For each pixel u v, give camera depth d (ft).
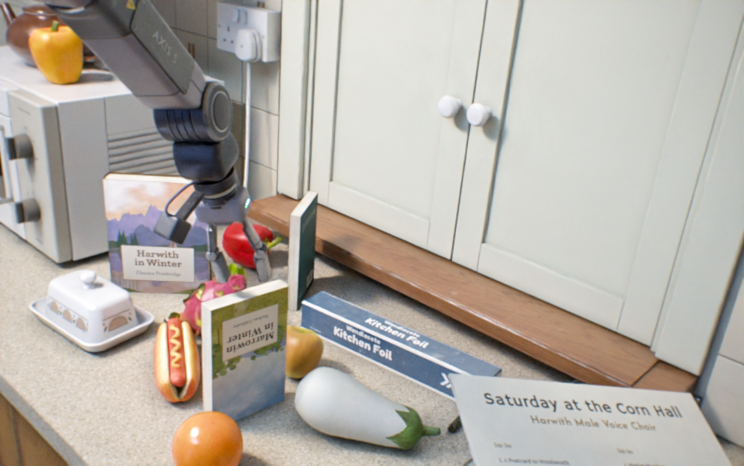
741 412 3.000
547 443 2.364
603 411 2.561
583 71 3.151
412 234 4.054
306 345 3.140
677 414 2.679
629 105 3.051
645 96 2.996
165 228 2.262
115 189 3.612
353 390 2.830
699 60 2.793
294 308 3.797
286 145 4.499
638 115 3.036
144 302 3.770
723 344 2.978
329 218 4.345
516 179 3.526
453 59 3.564
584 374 3.119
